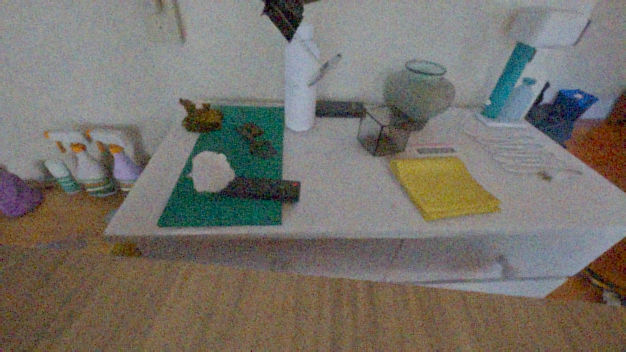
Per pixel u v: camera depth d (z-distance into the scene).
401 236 0.434
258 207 0.434
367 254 0.489
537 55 0.736
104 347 0.253
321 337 0.271
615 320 0.302
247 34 0.654
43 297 0.284
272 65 0.706
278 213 0.427
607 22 2.118
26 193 0.764
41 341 0.253
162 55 0.672
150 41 0.627
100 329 0.264
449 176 0.516
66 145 0.817
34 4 0.587
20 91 0.705
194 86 0.727
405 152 0.592
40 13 0.599
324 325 0.280
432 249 0.493
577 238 0.503
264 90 0.748
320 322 0.282
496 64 0.745
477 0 0.640
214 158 0.408
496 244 0.497
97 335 0.260
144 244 0.427
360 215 0.441
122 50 0.658
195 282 0.306
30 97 0.717
